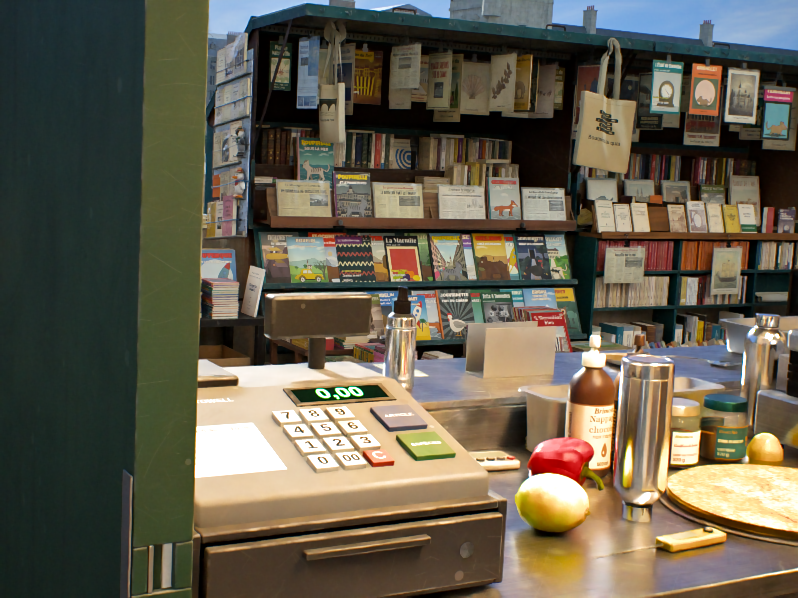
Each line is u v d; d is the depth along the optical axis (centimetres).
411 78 591.2
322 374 150.6
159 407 97.6
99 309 108.5
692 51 662.3
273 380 145.4
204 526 116.5
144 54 93.3
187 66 95.0
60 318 121.1
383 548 121.5
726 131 837.2
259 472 123.3
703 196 817.5
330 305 152.9
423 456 131.6
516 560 141.5
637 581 136.6
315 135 683.3
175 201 96.0
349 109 601.7
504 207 678.1
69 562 119.6
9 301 142.6
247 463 124.4
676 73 655.3
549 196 694.1
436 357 583.9
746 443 192.7
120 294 102.6
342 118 579.1
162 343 97.0
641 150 817.0
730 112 677.9
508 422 194.5
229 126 603.0
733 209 759.8
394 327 195.7
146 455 97.6
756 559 146.2
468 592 130.6
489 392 197.4
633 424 156.0
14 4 137.3
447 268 666.5
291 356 651.9
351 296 154.3
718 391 215.8
